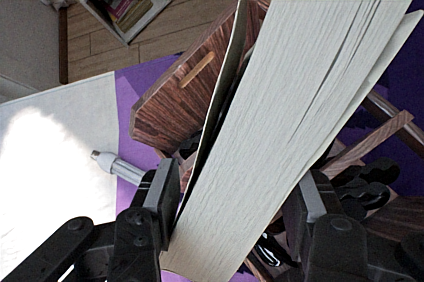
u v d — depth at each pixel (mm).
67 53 1867
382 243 76
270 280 498
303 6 81
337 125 90
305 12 81
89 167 735
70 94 770
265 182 98
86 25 1817
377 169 470
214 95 97
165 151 585
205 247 111
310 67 85
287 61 86
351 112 85
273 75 88
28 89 1577
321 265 68
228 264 110
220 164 100
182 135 570
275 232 406
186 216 109
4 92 1606
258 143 95
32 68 1601
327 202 93
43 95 811
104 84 725
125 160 691
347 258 69
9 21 1471
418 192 457
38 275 80
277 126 92
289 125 91
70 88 771
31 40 1604
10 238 847
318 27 81
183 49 1534
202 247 111
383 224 389
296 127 90
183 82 418
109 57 1733
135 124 420
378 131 278
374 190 463
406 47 470
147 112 413
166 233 108
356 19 79
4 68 1404
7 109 872
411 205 380
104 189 713
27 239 817
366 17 78
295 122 90
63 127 776
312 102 87
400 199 435
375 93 309
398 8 75
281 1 82
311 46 83
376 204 463
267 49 87
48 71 1718
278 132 92
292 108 89
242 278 568
